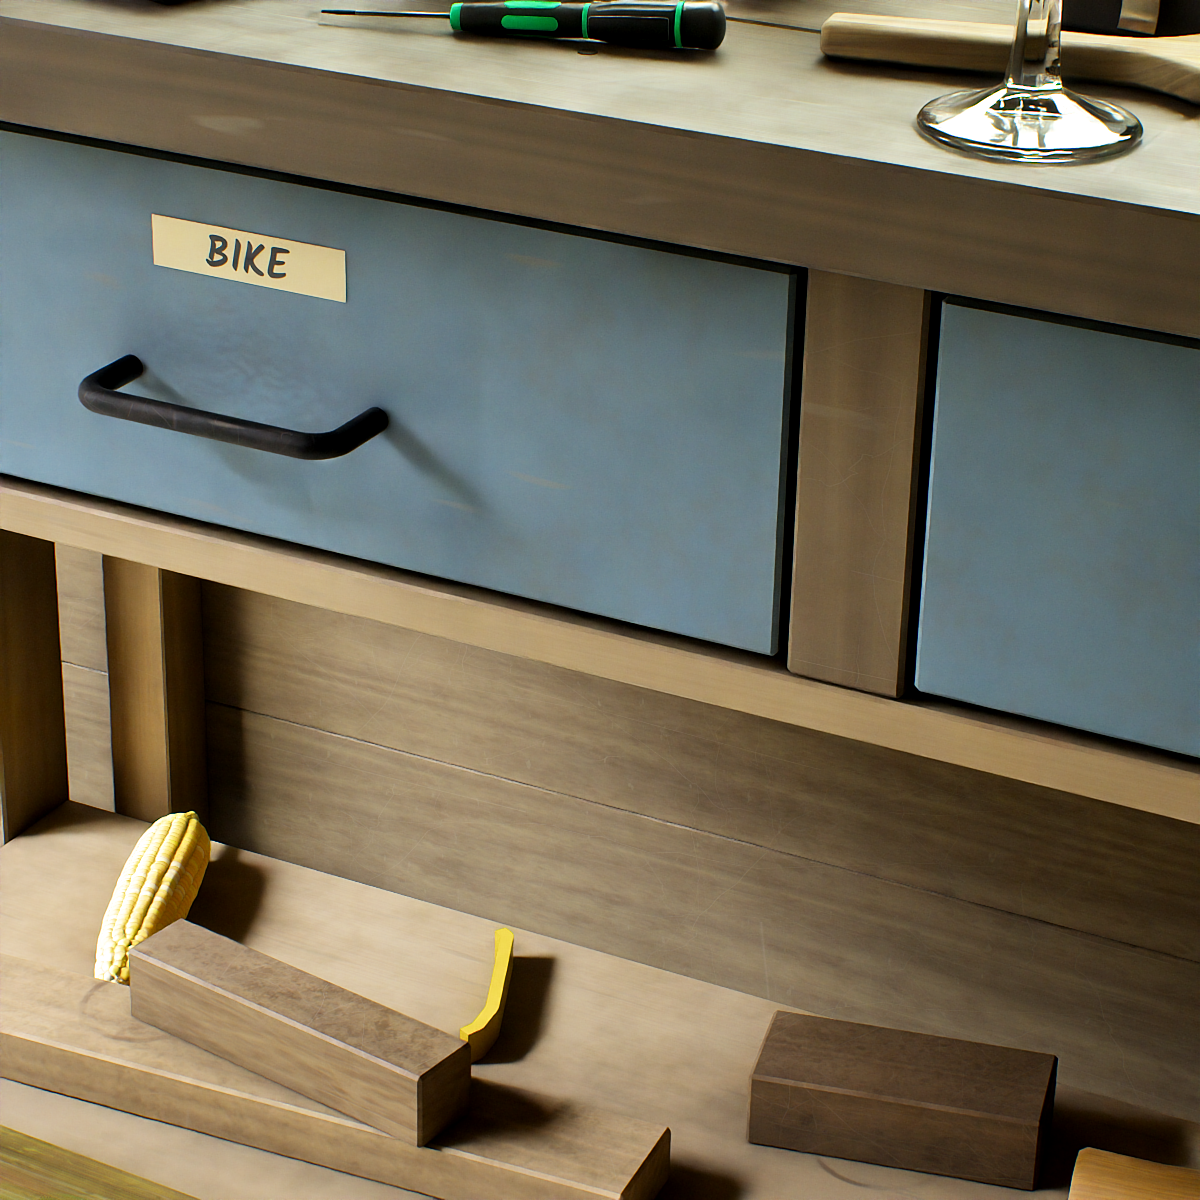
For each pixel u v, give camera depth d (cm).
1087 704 106.9
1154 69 106.7
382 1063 163.1
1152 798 107.1
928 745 110.5
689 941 192.2
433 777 196.7
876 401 106.2
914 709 110.2
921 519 108.1
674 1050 178.8
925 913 183.4
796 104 105.4
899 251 100.4
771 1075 168.7
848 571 109.3
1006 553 106.1
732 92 106.6
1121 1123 173.1
